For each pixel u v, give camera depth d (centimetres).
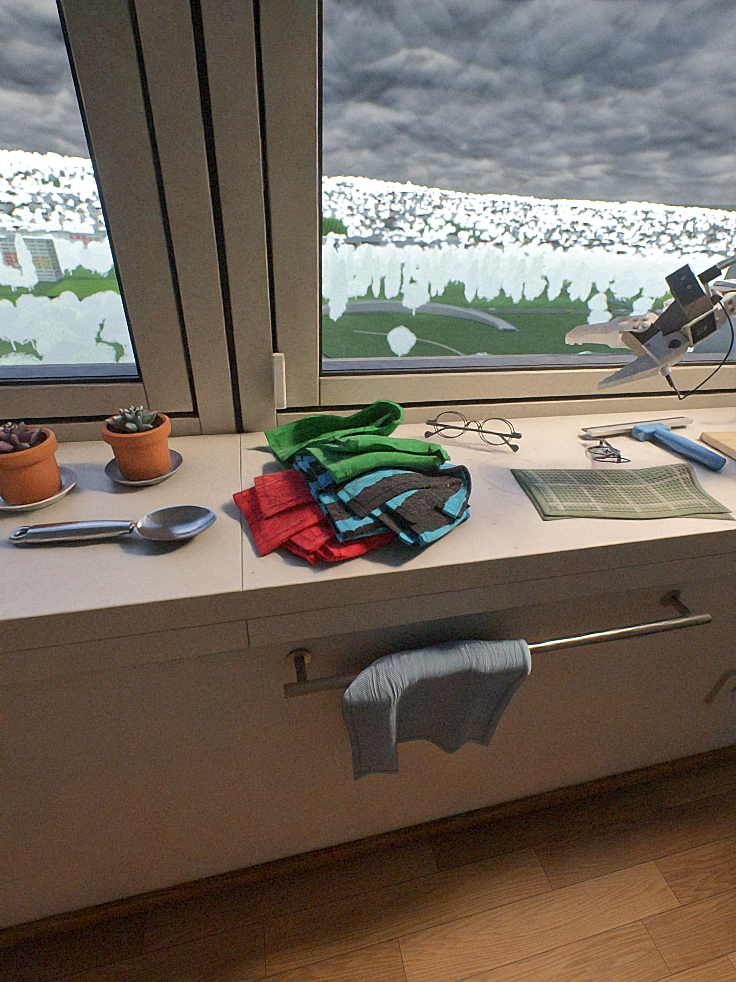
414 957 70.0
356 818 75.0
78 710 46.8
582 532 50.2
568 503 54.5
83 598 38.8
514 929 73.3
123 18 43.5
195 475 57.0
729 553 54.6
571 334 57.2
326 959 69.4
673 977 69.4
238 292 58.2
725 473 63.8
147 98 48.8
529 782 83.2
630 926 74.2
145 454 52.5
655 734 84.4
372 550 45.9
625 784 91.7
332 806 70.8
